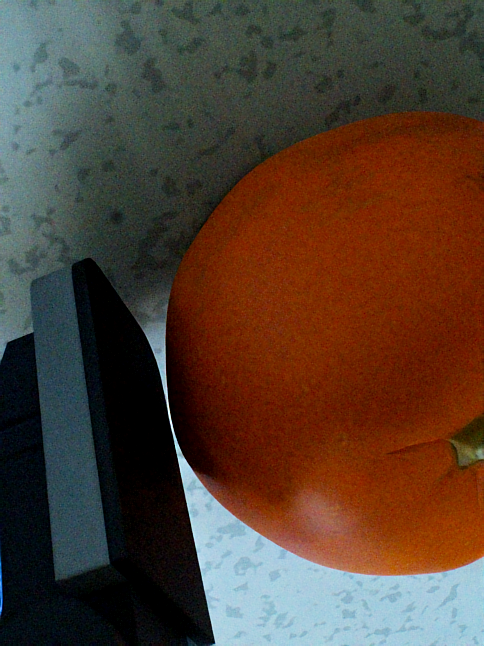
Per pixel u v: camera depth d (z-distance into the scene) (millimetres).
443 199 87
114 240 115
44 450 87
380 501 90
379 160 92
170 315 102
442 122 96
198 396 96
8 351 103
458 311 84
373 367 85
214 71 108
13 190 110
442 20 110
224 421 93
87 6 102
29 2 101
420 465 89
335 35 109
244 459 93
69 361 93
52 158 109
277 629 149
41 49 103
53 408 90
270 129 112
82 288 99
